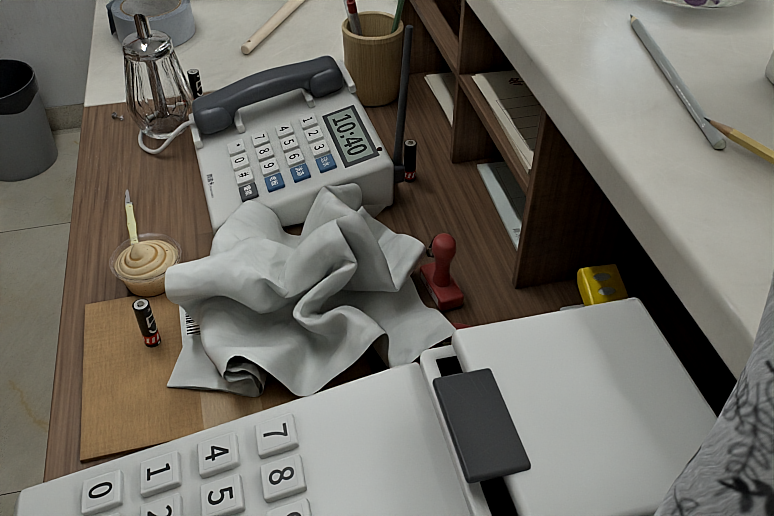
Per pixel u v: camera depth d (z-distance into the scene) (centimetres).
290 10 111.2
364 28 92.7
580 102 48.3
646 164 43.4
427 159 85.7
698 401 37.3
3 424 152.6
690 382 38.2
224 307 64.7
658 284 71.2
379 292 68.4
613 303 42.2
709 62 52.3
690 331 66.9
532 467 34.6
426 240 75.6
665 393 37.6
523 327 40.8
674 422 36.4
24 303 177.3
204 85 97.3
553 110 51.0
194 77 89.5
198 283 59.9
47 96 223.0
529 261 68.4
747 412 24.8
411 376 41.1
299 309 61.3
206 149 82.4
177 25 103.3
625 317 41.4
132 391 61.3
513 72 76.2
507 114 70.5
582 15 57.4
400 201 80.1
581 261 70.1
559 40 54.4
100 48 104.5
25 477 143.8
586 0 59.4
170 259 68.8
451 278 69.4
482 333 40.5
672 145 44.8
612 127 46.2
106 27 109.2
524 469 34.4
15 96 195.9
